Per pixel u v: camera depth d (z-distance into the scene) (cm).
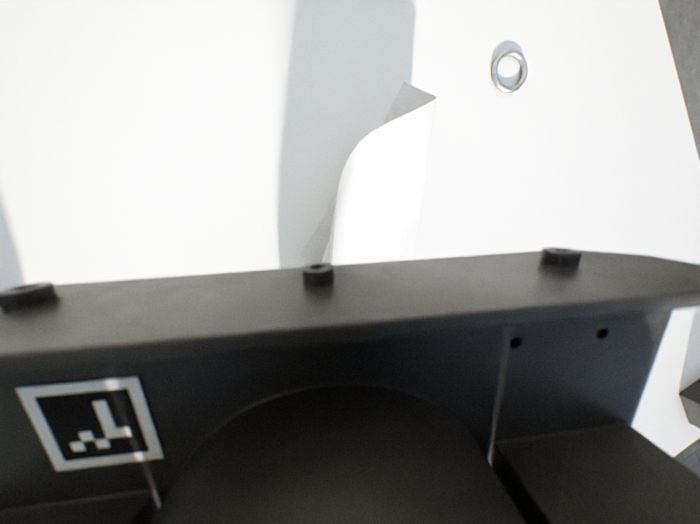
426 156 20.9
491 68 25.1
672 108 28.8
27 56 19.7
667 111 28.8
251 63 22.0
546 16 25.1
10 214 21.1
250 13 21.4
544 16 25.1
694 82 114.1
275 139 23.2
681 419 36.9
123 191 22.0
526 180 27.5
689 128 29.6
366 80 23.6
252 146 23.0
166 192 22.5
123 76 20.8
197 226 23.3
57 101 20.4
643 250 31.3
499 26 24.6
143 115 21.4
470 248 27.8
